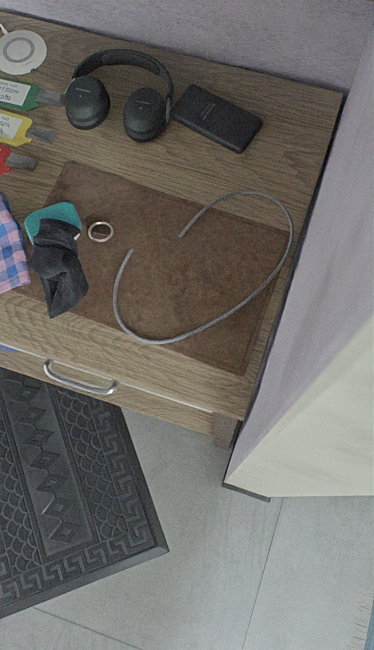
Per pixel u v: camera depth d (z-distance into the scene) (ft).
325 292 0.725
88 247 2.679
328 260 0.838
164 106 2.795
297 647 4.220
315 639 4.231
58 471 4.669
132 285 2.610
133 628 4.303
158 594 4.368
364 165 0.731
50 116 2.934
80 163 2.839
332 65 2.830
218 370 2.484
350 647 4.202
